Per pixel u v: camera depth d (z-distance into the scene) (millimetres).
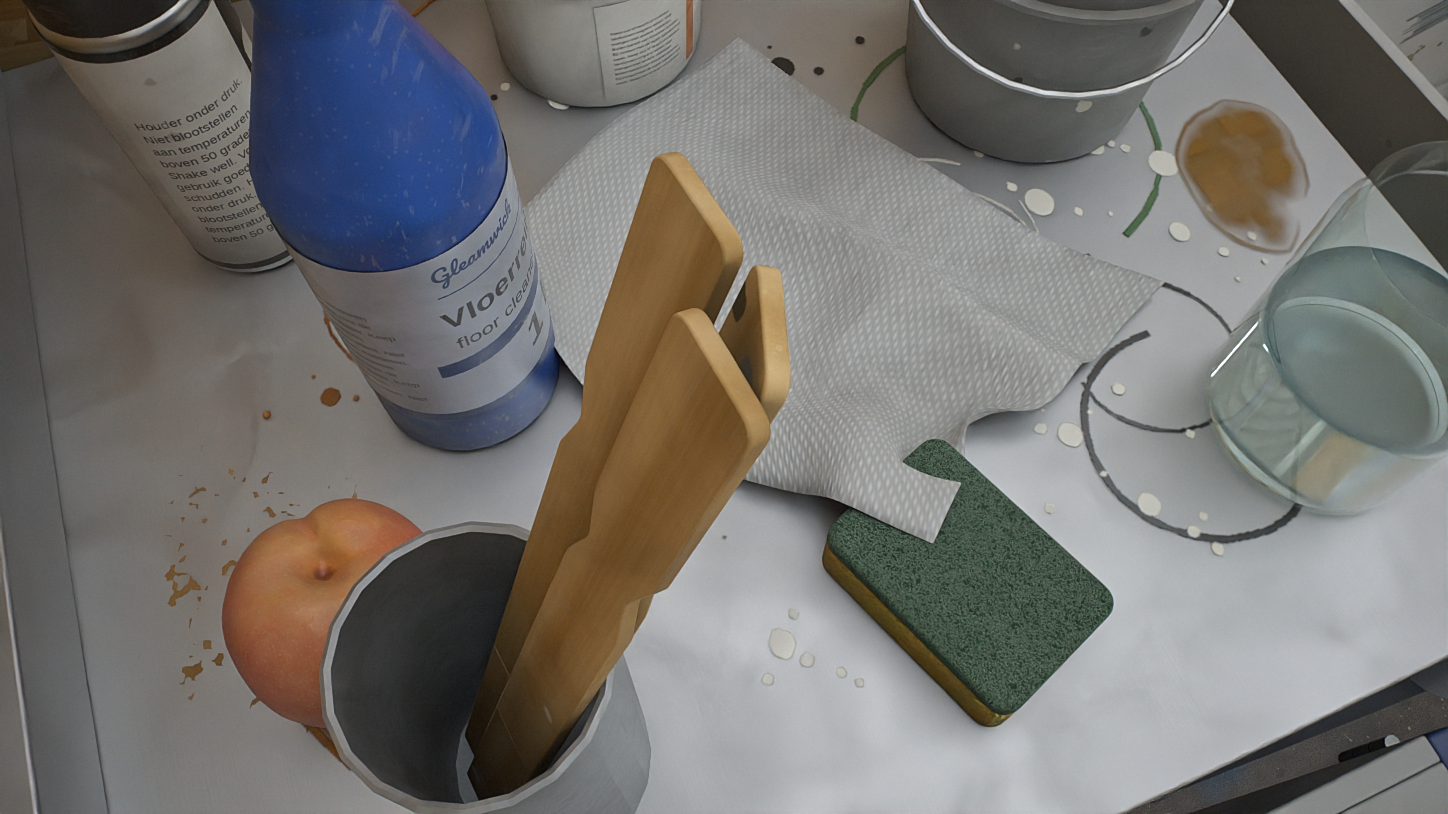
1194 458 469
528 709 302
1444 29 887
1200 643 433
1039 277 509
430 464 470
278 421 480
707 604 442
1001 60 479
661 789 410
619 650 230
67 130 556
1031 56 470
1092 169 539
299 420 480
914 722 420
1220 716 420
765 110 556
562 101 555
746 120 553
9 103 564
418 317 373
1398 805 592
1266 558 448
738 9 589
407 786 312
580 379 471
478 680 406
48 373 492
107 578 448
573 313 491
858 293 490
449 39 581
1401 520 455
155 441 476
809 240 501
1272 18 645
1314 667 428
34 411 469
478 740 396
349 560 379
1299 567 446
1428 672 735
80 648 432
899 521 421
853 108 556
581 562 229
